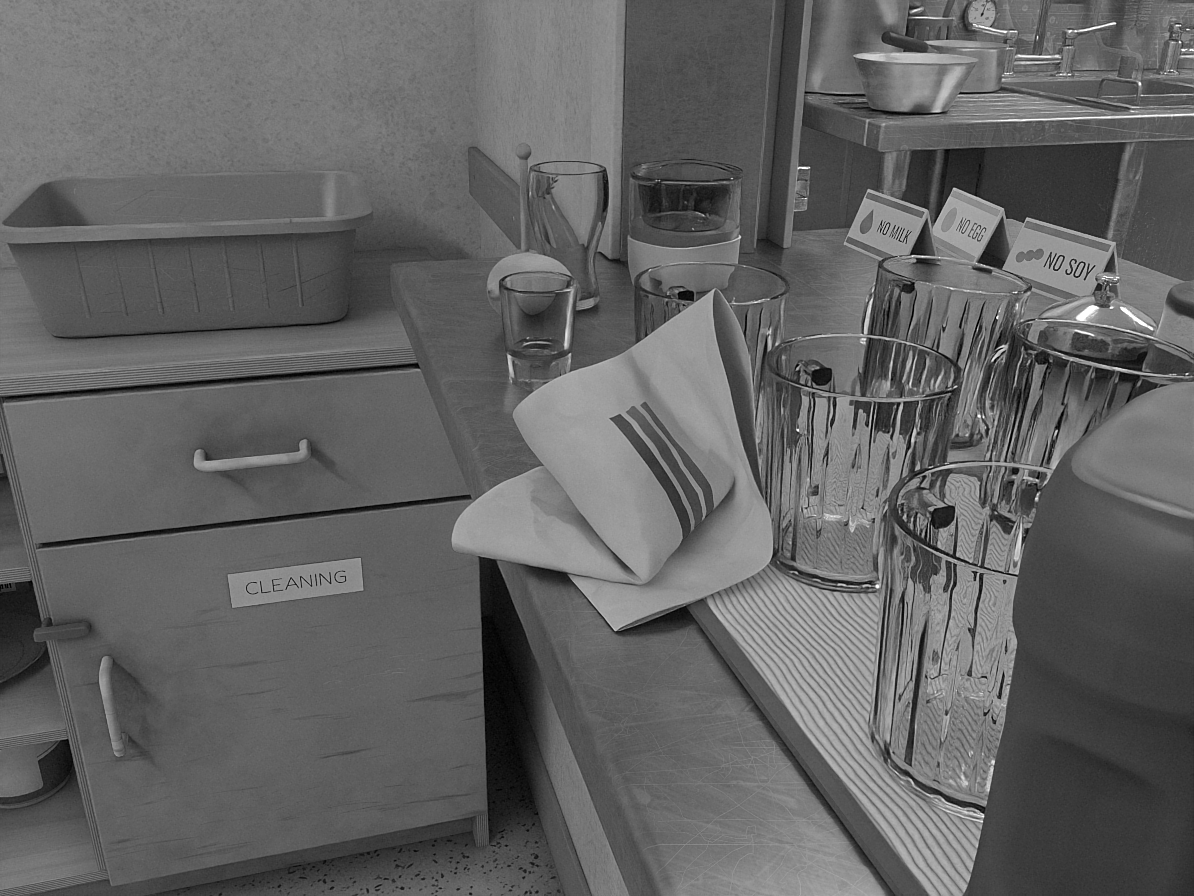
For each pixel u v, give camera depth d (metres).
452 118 1.561
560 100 1.115
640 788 0.357
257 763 1.375
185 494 1.208
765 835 0.339
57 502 1.173
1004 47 2.152
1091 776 0.204
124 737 1.300
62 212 1.364
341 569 1.298
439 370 0.707
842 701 0.394
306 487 1.245
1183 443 0.210
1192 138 1.924
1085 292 0.848
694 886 0.320
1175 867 0.201
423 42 1.510
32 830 1.457
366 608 1.329
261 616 1.294
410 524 1.300
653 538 0.462
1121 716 0.193
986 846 0.228
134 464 1.179
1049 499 0.197
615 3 0.871
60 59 1.399
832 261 0.968
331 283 1.247
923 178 2.595
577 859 1.408
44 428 1.138
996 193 2.342
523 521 0.489
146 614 1.253
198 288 1.212
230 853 1.419
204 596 1.264
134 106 1.443
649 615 0.446
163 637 1.270
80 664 1.255
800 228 2.558
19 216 1.219
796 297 0.865
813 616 0.443
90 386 1.139
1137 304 0.861
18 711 1.333
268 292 1.234
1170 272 2.094
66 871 1.394
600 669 0.415
